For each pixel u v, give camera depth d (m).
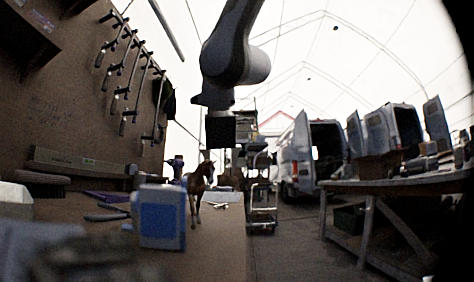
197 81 3.722
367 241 0.651
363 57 4.528
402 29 1.878
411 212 0.497
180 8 2.272
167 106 1.223
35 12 0.148
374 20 2.749
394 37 2.451
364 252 0.628
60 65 0.372
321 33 5.366
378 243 0.625
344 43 4.831
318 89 8.835
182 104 2.717
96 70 0.561
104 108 0.632
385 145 2.317
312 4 3.844
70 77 0.428
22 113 0.244
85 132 0.522
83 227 0.178
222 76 0.230
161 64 1.943
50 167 0.304
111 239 0.064
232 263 0.149
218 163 6.737
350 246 0.875
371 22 2.931
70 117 0.446
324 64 6.830
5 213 0.059
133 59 0.829
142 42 0.740
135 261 0.131
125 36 0.674
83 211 0.254
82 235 0.057
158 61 1.853
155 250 0.171
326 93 8.549
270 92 9.319
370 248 0.630
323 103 9.558
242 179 3.382
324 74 7.417
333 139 4.206
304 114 3.170
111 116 0.681
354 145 3.078
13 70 0.188
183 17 2.468
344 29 4.252
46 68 0.314
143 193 0.191
